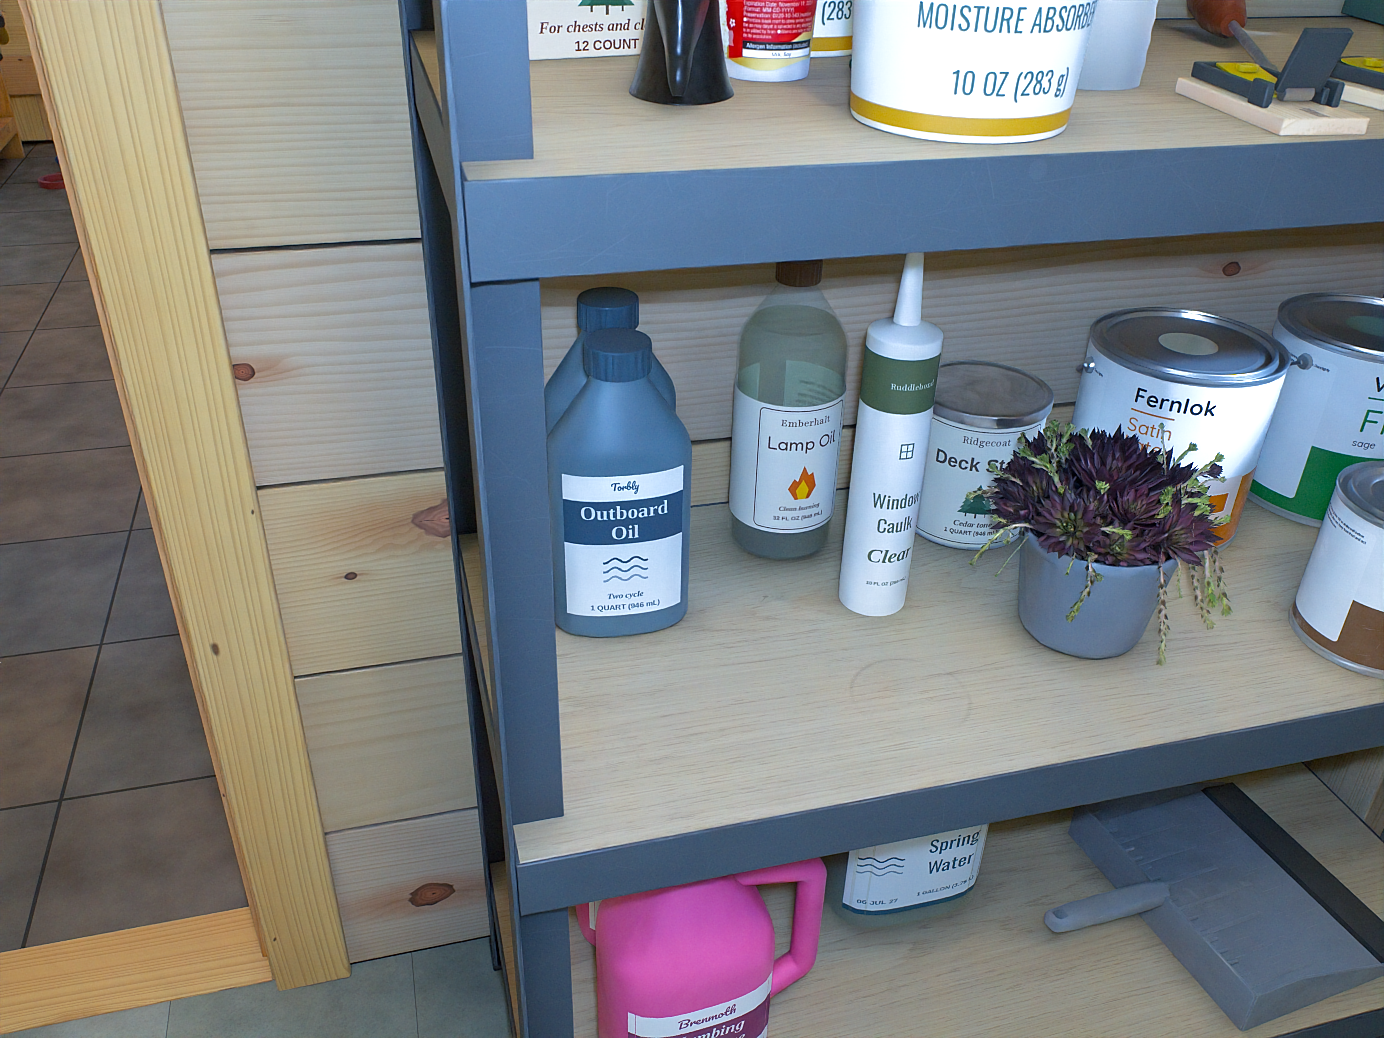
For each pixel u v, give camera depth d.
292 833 1.051
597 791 0.702
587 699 0.774
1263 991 0.984
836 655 0.822
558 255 0.476
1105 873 1.147
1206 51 0.762
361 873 1.120
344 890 1.125
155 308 0.786
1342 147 0.551
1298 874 1.149
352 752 1.042
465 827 1.125
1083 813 1.165
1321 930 1.095
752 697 0.781
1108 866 1.141
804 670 0.807
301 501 0.905
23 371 2.354
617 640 0.830
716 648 0.825
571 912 1.094
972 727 0.761
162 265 0.774
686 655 0.817
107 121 0.722
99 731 1.461
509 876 0.667
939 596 0.888
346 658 0.990
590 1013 1.003
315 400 0.866
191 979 1.157
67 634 1.627
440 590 0.980
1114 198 0.532
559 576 0.809
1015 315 0.992
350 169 0.789
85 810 1.348
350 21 0.744
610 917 0.839
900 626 0.853
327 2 0.735
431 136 0.617
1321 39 0.555
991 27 0.499
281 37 0.738
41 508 1.909
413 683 1.022
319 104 0.764
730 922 0.818
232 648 0.937
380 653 0.996
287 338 0.837
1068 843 1.185
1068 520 0.771
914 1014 1.011
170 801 1.363
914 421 0.781
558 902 0.673
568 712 0.763
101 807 1.352
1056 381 1.040
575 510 0.774
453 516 0.899
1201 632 0.857
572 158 0.489
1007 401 0.905
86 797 1.365
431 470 0.924
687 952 0.808
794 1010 1.011
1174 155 0.529
